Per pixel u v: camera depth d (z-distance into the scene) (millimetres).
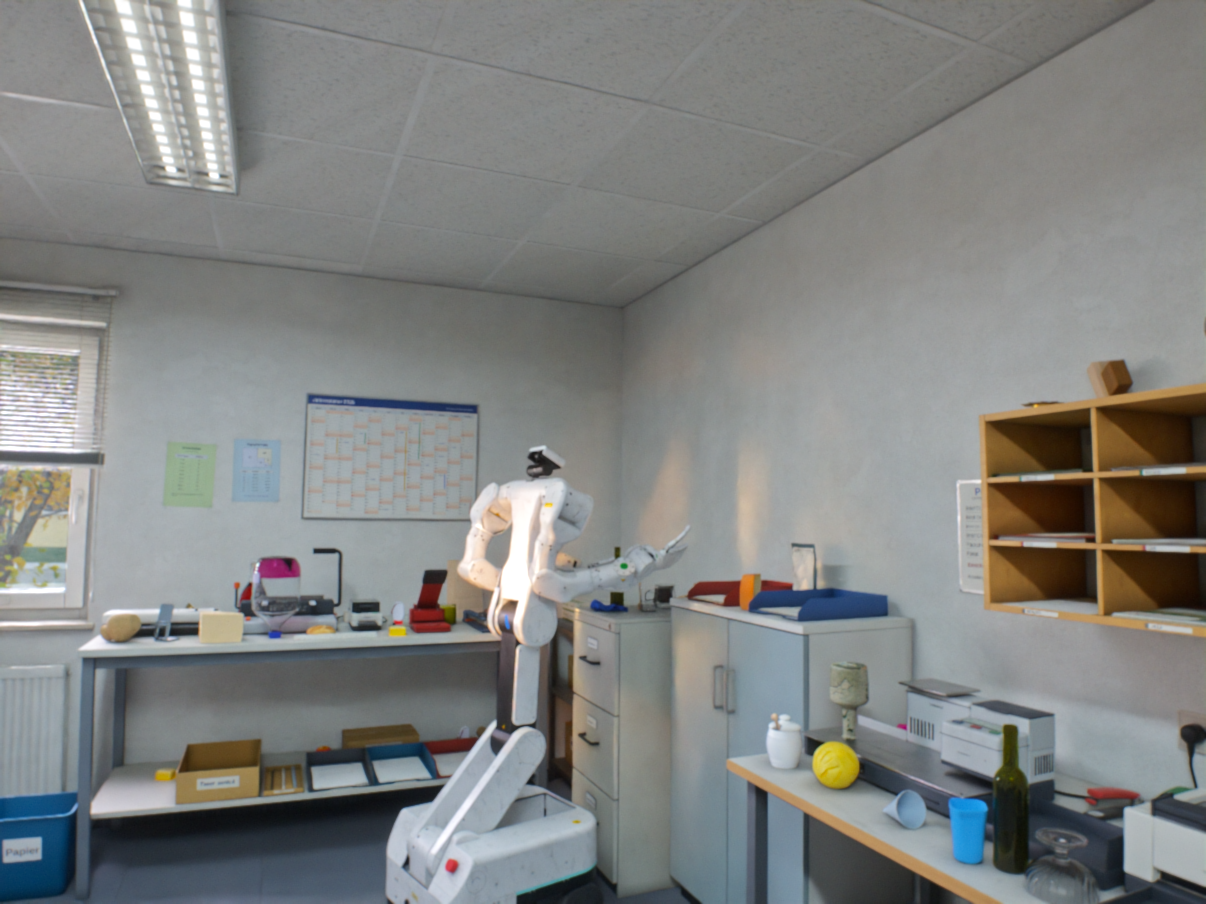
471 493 4030
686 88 2151
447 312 4061
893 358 2459
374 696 3768
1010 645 2010
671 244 3411
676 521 3758
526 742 2578
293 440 3715
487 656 4002
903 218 2438
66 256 3389
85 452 3309
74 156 2541
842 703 1907
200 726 3458
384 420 3885
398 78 2106
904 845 1434
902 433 2410
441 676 3902
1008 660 2012
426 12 1820
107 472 3393
